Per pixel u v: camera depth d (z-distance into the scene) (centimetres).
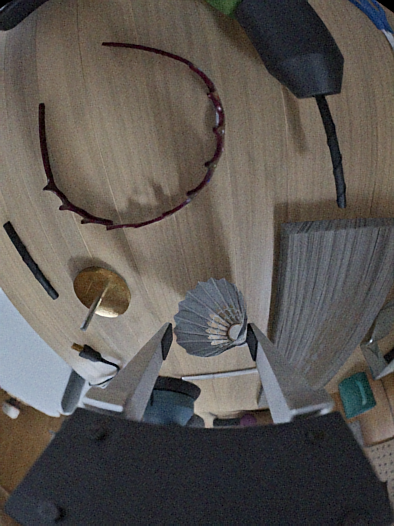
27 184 11.9
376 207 11.5
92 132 10.0
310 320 17.4
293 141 9.9
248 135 10.1
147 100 8.9
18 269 17.8
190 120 9.8
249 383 31.2
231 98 8.7
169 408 27.1
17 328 62.9
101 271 16.2
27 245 15.8
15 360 54.9
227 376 27.6
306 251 12.9
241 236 14.5
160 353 12.7
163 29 5.4
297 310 16.6
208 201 13.0
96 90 8.1
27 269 17.7
